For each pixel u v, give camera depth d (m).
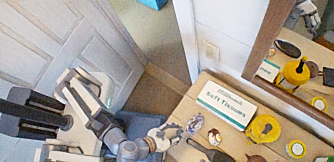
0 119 0.760
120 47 1.632
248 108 0.740
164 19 2.418
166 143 0.627
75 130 0.899
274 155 0.716
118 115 1.788
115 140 0.564
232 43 0.595
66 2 1.036
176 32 2.302
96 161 0.611
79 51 1.257
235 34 0.546
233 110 0.751
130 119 1.746
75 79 0.782
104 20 1.343
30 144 1.437
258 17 0.430
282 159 0.703
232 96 0.772
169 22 2.382
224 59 0.722
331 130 0.615
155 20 2.446
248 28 0.487
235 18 0.487
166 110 1.971
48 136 0.883
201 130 0.819
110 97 0.982
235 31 0.534
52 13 0.981
